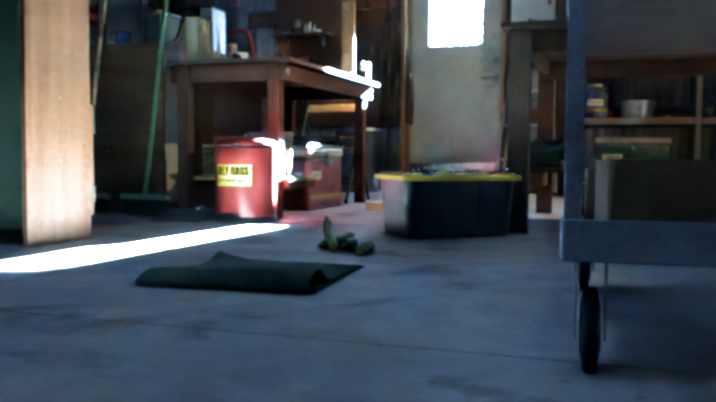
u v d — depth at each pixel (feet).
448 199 9.789
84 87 9.328
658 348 4.232
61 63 8.935
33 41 8.501
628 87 21.209
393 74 22.905
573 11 3.525
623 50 5.766
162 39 13.160
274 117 12.777
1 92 8.508
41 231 8.695
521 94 10.461
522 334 4.539
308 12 23.863
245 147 11.762
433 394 3.381
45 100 8.702
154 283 6.036
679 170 3.662
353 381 3.566
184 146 13.342
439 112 22.829
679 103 20.819
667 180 3.675
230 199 11.838
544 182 13.714
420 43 22.907
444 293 5.874
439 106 22.820
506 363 3.899
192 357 3.963
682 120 18.860
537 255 8.190
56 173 8.903
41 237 8.697
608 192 3.755
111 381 3.534
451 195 9.808
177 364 3.829
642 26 4.707
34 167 8.565
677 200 3.668
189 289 5.954
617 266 7.412
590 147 21.605
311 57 23.906
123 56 13.489
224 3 24.977
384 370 3.753
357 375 3.664
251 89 16.006
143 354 4.014
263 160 11.901
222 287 5.917
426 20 22.797
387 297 5.688
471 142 22.572
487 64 22.312
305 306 5.324
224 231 10.460
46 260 7.493
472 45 22.402
